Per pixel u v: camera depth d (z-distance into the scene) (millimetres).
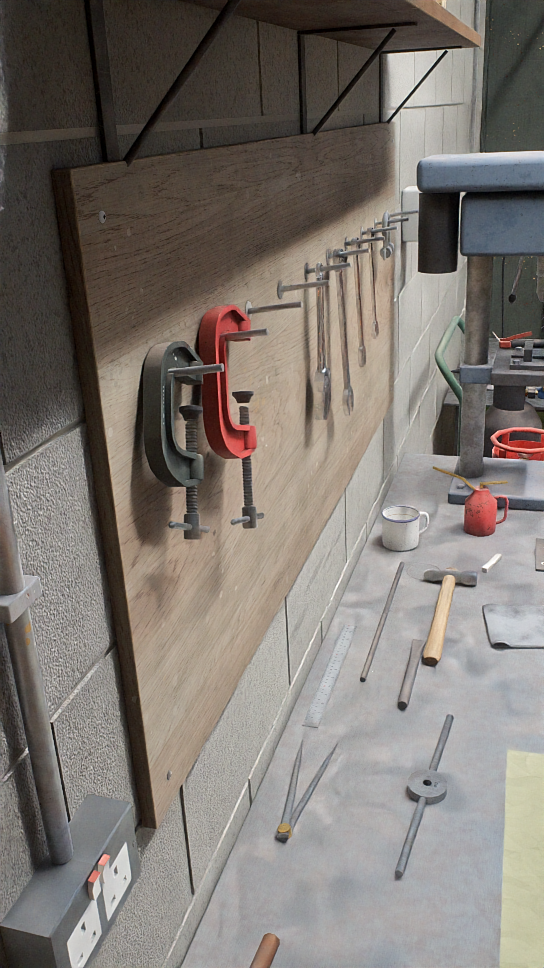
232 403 1056
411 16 1144
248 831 1236
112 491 772
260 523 1202
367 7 1014
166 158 828
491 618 1687
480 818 1237
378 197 1847
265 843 1214
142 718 869
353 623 1721
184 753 986
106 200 723
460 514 2153
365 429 1893
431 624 1705
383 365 2053
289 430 1310
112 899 776
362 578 1884
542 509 2142
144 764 893
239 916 1106
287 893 1135
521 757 1347
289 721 1455
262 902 1124
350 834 1222
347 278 1616
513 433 2883
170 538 903
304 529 1440
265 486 1212
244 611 1161
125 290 767
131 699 863
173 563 915
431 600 1787
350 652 1630
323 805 1275
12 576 623
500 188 1932
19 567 627
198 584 990
